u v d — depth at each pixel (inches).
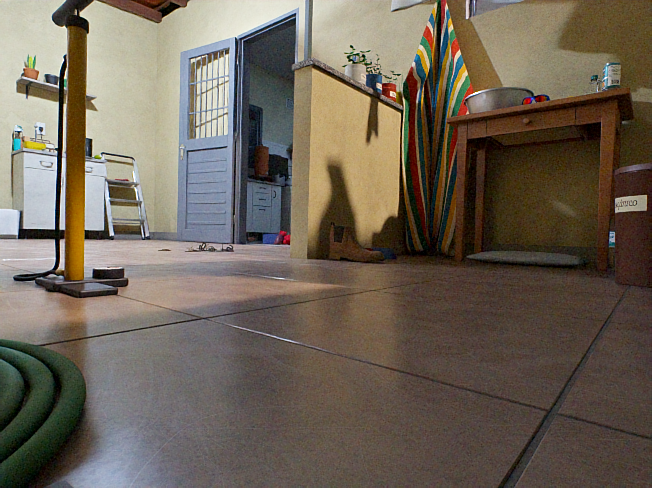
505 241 96.30
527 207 93.21
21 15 158.76
